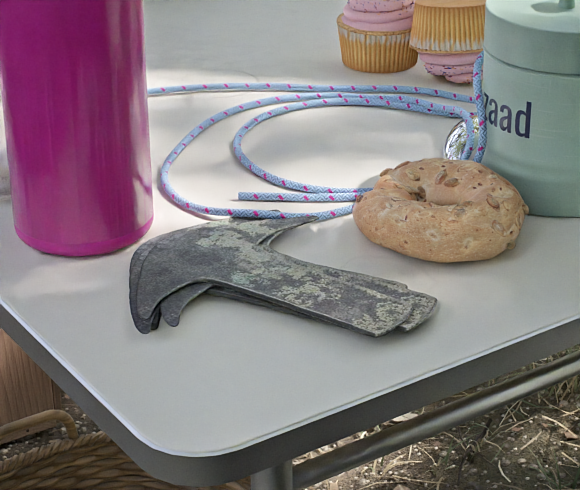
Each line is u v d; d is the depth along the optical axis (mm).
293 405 662
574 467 1701
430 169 823
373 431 1819
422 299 734
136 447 646
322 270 762
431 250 769
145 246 796
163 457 634
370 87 1004
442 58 1001
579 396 1785
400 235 773
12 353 1775
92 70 743
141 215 799
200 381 681
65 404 1898
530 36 790
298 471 762
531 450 1737
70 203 773
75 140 757
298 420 652
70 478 1461
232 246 783
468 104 987
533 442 1746
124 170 777
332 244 804
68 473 1453
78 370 689
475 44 993
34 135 759
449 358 698
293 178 881
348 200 852
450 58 999
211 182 877
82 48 736
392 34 1023
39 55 737
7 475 1412
